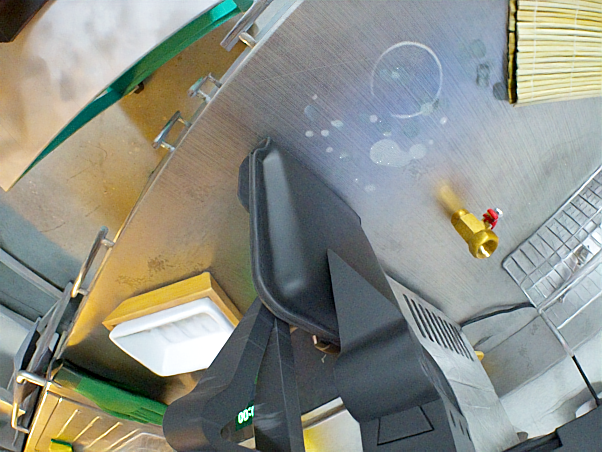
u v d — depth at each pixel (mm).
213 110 196
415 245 298
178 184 224
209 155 214
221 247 264
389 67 194
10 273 1301
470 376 262
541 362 415
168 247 256
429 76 201
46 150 444
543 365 410
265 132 211
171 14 287
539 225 314
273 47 178
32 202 1103
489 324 433
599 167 274
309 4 164
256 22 885
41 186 1071
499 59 196
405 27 178
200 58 925
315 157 228
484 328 438
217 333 299
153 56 714
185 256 265
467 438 64
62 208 1150
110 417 470
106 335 318
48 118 323
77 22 266
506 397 445
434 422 52
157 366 288
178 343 302
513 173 263
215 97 192
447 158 244
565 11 165
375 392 58
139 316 252
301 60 185
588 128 242
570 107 226
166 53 717
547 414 374
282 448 100
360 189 250
